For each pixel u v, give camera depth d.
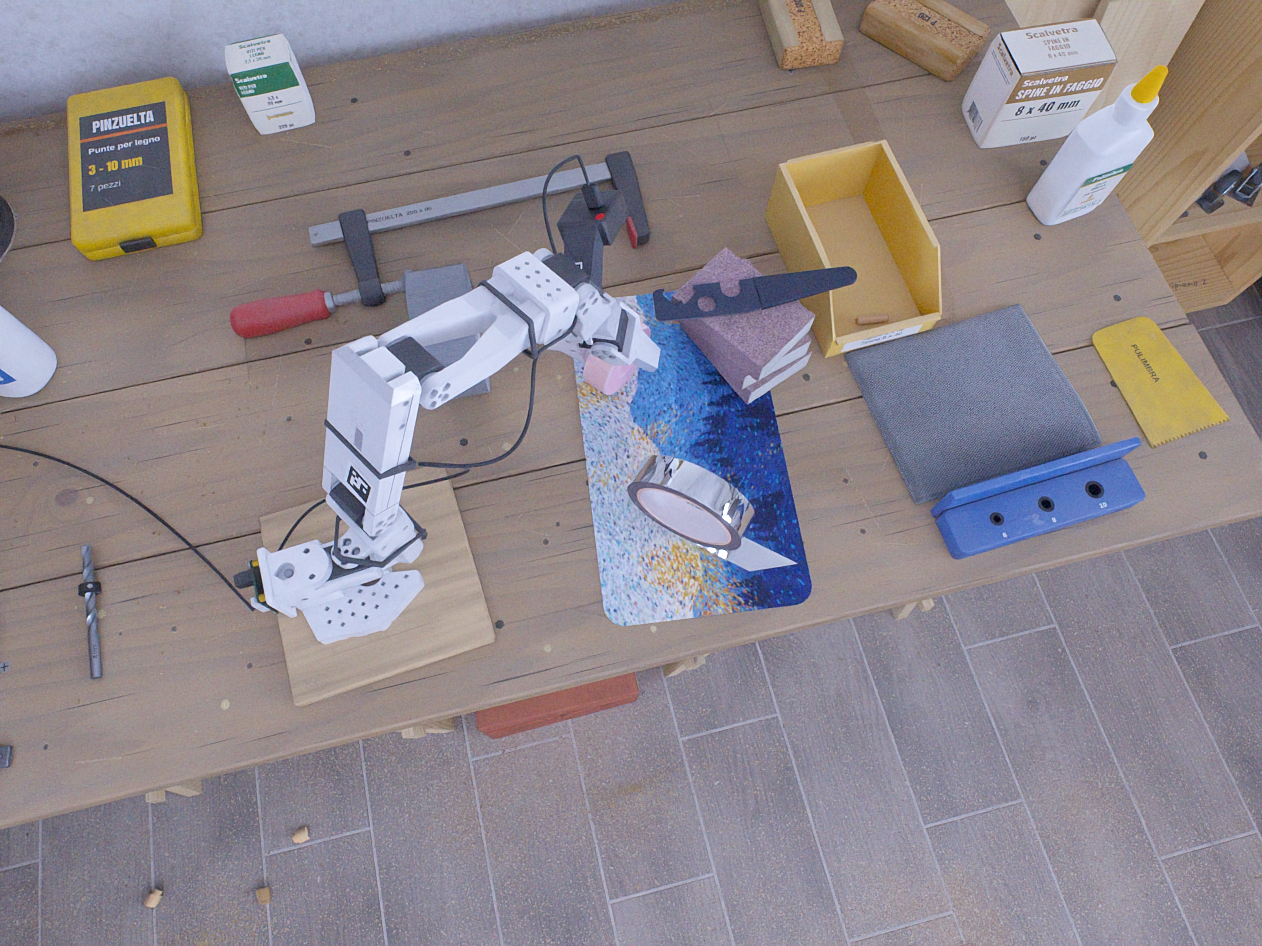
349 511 0.566
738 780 1.391
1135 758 1.404
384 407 0.479
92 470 0.738
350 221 0.815
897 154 0.866
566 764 1.402
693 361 0.776
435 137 0.875
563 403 0.762
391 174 0.858
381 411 0.484
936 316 0.759
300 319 0.777
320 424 0.754
